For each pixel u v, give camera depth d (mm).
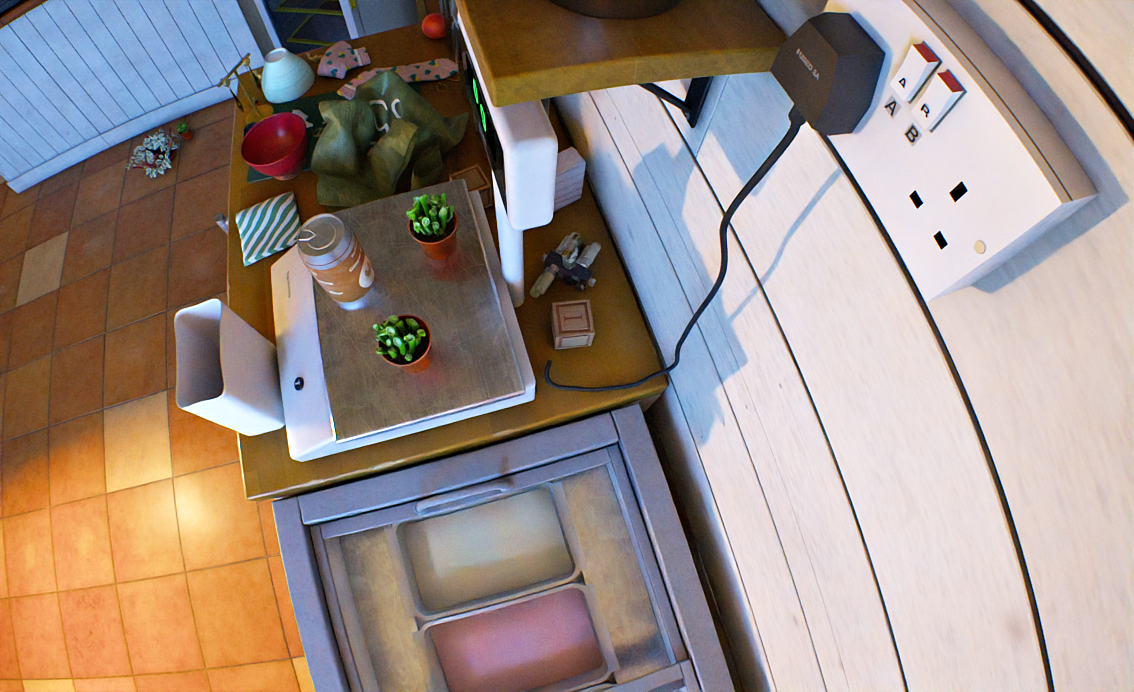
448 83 890
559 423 713
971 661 232
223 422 564
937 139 172
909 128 185
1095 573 149
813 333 360
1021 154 135
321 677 556
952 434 241
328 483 650
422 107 772
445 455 692
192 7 1601
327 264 514
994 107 140
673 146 499
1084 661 149
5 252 1772
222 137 2002
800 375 394
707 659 584
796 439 417
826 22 187
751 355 464
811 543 422
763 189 372
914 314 255
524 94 266
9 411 1500
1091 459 153
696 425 649
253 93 884
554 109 872
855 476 342
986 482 219
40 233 1812
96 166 1955
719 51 269
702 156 449
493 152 367
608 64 260
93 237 1804
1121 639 130
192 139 2001
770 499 489
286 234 757
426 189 673
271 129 775
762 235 393
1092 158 128
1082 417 156
